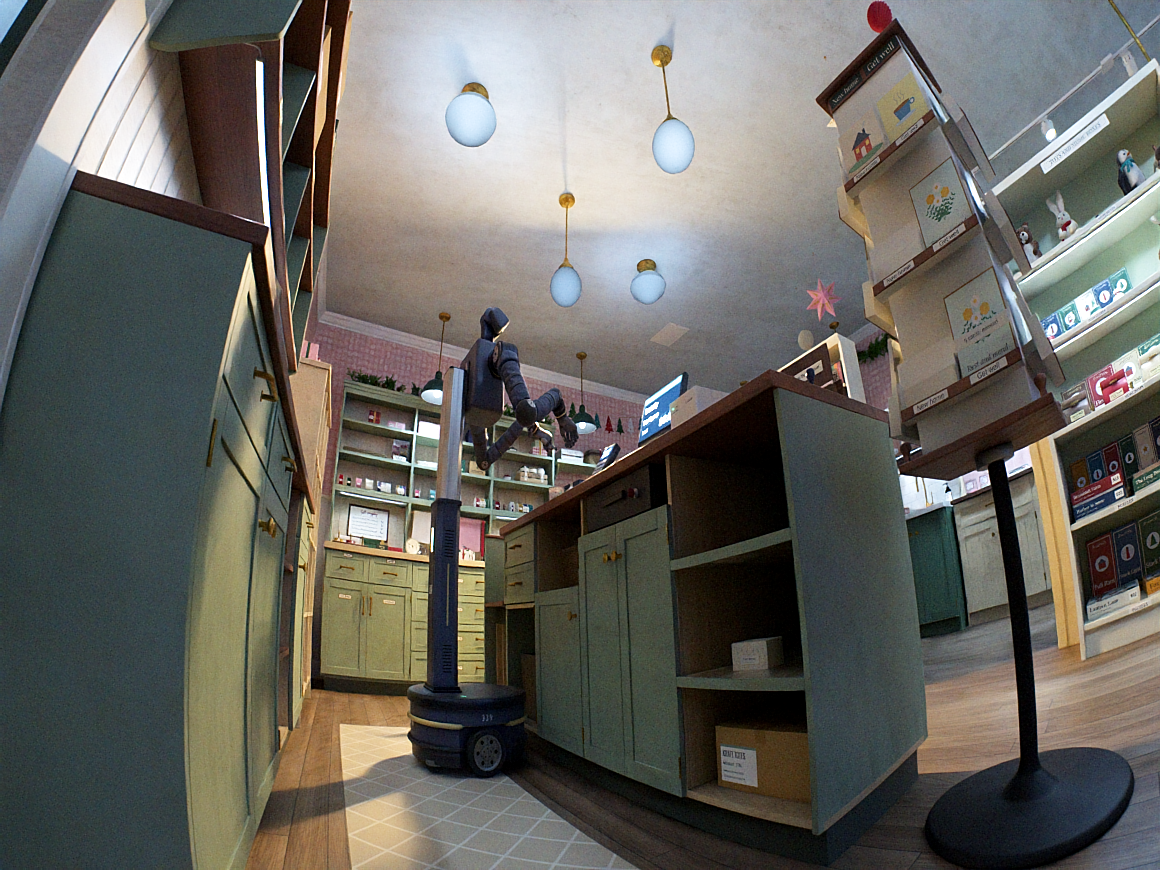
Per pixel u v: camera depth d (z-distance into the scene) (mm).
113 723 251
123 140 480
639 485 1481
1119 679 836
